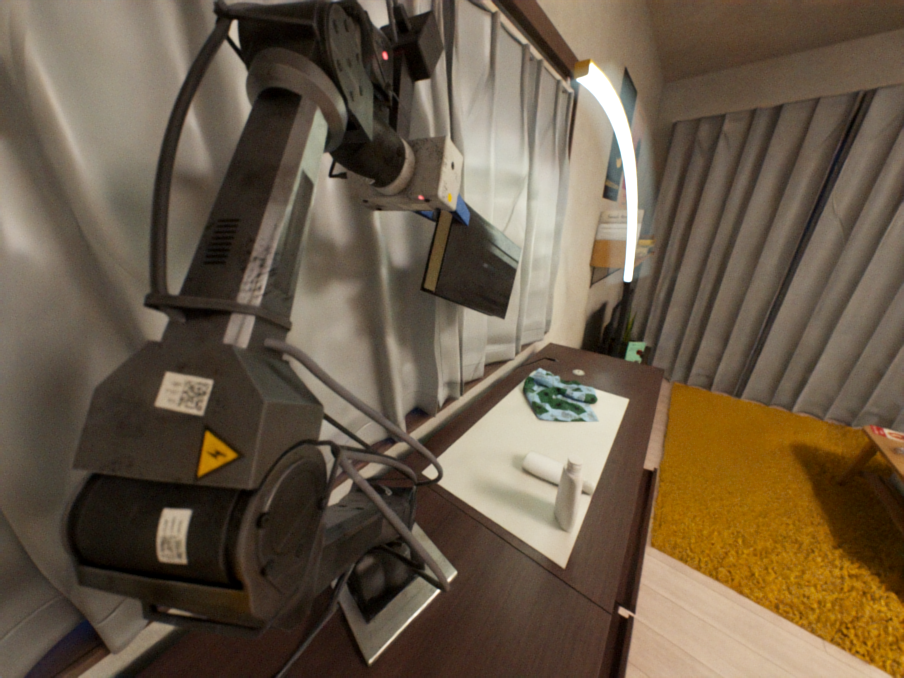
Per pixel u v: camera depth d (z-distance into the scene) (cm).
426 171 30.4
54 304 29.2
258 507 11.3
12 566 30.5
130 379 12.2
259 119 16.4
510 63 73.2
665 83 227.8
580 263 159.1
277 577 12.4
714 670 96.1
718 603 113.1
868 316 193.3
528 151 81.7
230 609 11.3
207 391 11.7
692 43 177.5
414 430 72.8
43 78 22.0
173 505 11.3
